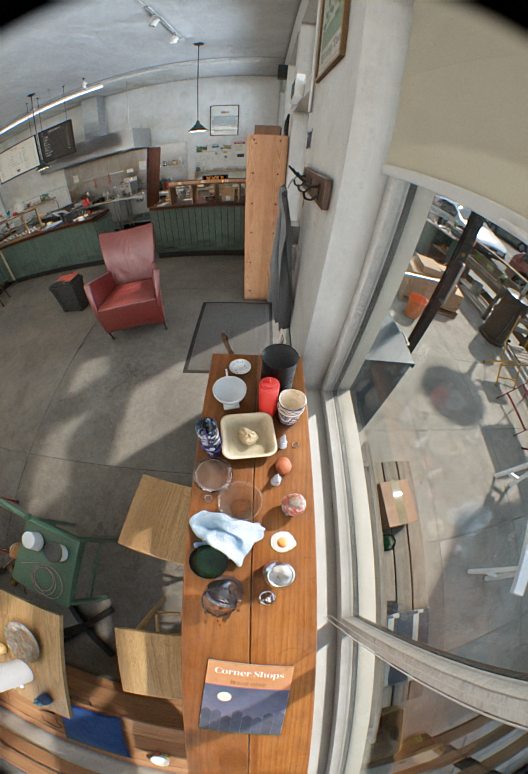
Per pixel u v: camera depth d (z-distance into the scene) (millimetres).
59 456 1711
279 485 718
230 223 3201
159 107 2441
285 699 344
